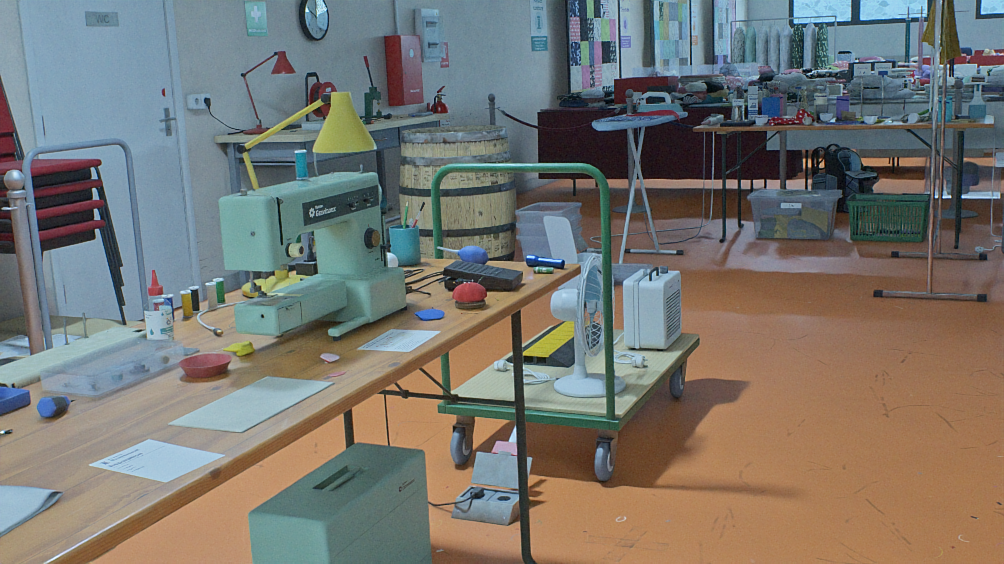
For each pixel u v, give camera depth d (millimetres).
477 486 3161
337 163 7406
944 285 5726
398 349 1989
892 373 4262
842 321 5085
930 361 4397
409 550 2627
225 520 3156
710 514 3051
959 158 6647
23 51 4959
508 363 3745
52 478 1428
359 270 2220
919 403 3899
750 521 2995
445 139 5978
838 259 6531
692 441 3623
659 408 3970
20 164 4380
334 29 7308
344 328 2078
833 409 3876
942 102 6250
